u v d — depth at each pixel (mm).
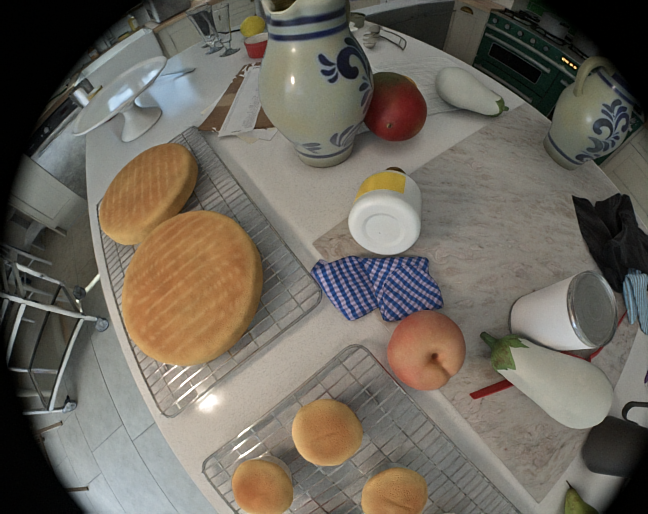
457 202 328
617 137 223
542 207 328
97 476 877
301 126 246
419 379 202
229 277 251
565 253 303
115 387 1075
